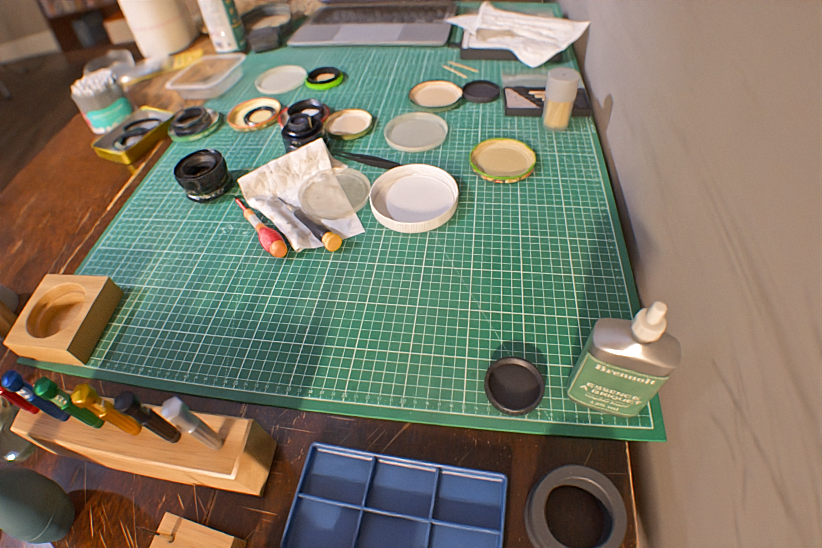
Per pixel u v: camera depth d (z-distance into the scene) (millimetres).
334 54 781
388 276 438
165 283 450
